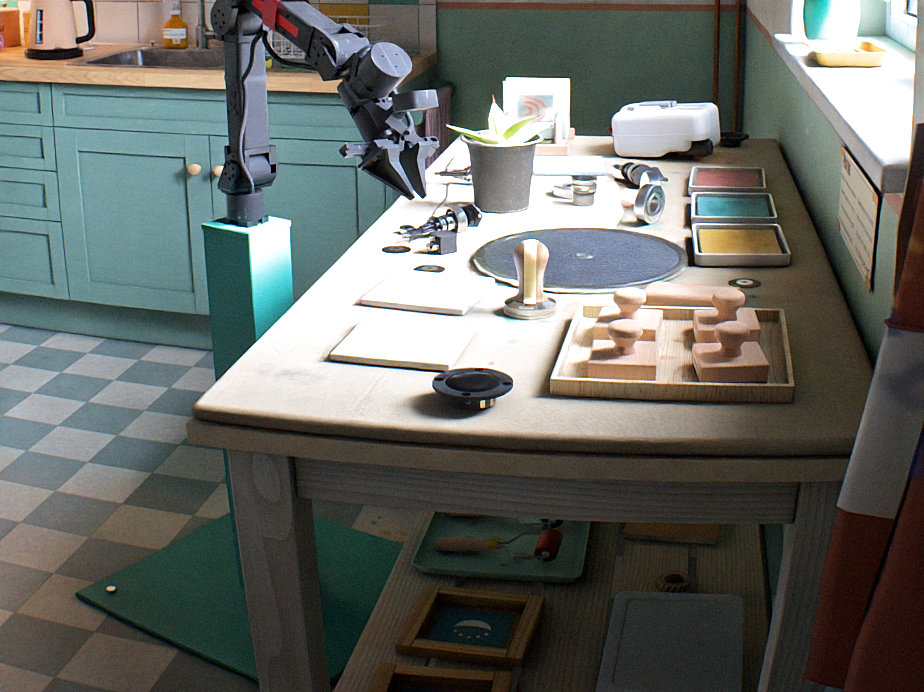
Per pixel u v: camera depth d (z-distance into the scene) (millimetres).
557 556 1601
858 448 643
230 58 1798
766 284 1333
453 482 979
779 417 948
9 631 1667
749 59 3180
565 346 1101
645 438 922
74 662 1599
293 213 3044
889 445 623
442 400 1011
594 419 964
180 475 2381
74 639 1672
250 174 1794
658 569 1553
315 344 1153
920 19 974
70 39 3326
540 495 967
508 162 1681
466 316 1246
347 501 998
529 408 992
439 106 3213
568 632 1386
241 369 1076
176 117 3075
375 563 2011
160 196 3104
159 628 1726
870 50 1740
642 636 1250
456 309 1247
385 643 1359
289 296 1871
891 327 626
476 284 1333
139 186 3112
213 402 991
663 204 1648
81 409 2710
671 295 1249
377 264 1442
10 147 3172
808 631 927
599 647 1345
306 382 1049
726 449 908
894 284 722
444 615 1434
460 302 1267
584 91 3469
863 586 632
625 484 954
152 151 3087
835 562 648
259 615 1015
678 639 1237
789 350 1067
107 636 1696
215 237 1820
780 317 1165
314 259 3047
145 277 3136
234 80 1791
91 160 3130
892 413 623
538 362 1106
